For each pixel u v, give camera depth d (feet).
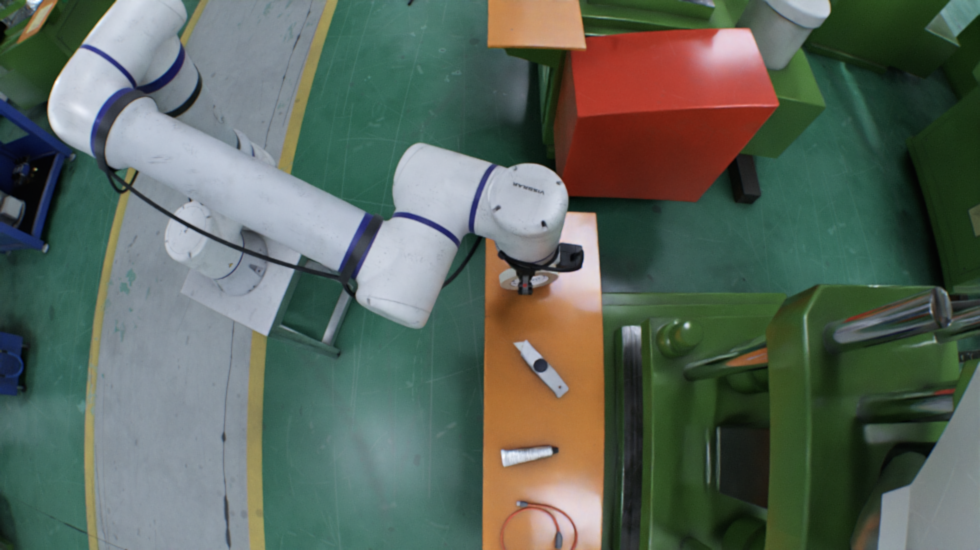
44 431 5.399
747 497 1.927
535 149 6.418
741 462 2.050
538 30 3.414
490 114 6.588
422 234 1.845
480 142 6.464
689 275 5.912
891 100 6.825
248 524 5.148
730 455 2.184
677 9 3.662
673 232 6.070
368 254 1.787
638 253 6.002
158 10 1.472
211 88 7.006
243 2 7.649
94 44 1.302
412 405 5.570
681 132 3.715
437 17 7.181
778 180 6.277
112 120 1.356
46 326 5.907
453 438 5.461
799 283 5.848
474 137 6.488
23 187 6.240
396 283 1.793
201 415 5.536
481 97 6.674
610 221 6.122
